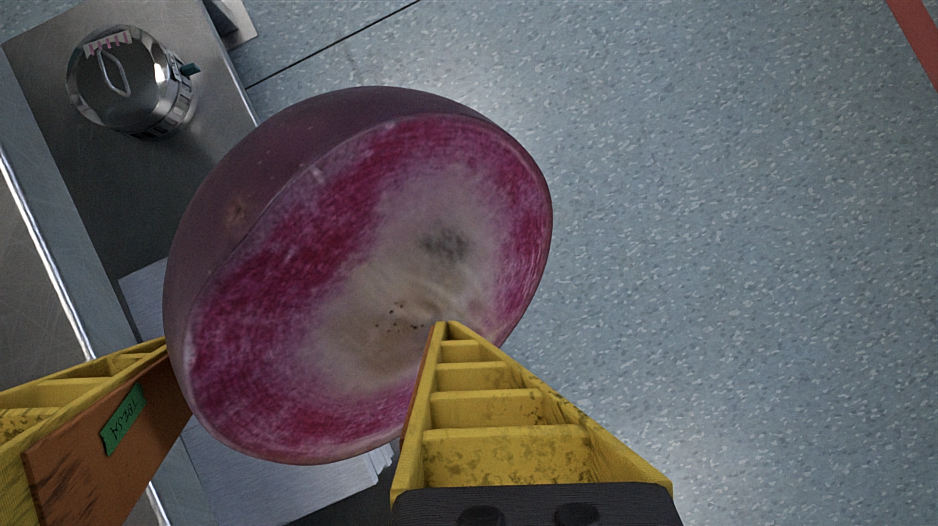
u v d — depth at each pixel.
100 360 0.126
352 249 0.118
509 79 1.200
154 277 0.853
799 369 1.144
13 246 0.299
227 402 0.120
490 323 0.156
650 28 1.188
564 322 1.173
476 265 0.142
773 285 1.153
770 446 1.141
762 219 1.160
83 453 0.102
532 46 1.200
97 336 0.303
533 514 0.067
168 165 1.003
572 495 0.069
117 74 0.907
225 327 0.112
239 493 0.833
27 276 0.298
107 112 0.907
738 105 1.172
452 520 0.067
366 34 1.220
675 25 1.185
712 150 1.171
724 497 1.142
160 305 0.851
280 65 1.228
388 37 1.217
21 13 1.264
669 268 1.166
